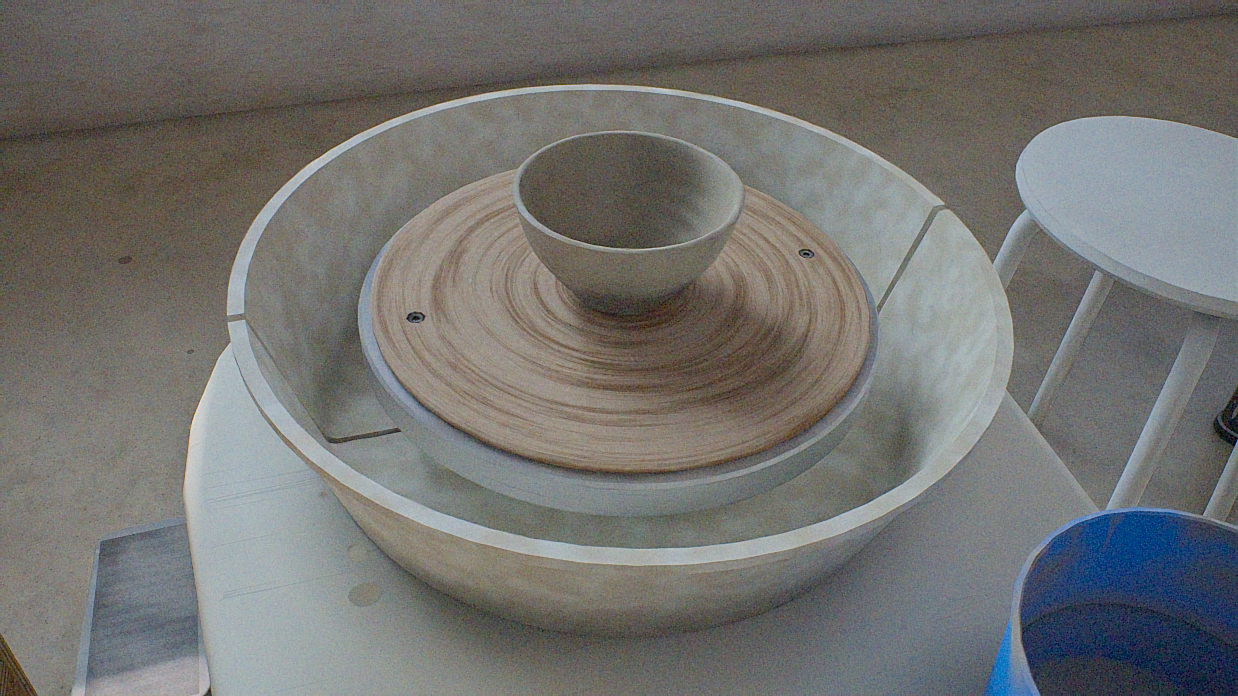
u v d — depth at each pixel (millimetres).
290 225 649
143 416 1232
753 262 653
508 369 563
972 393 566
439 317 595
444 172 763
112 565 906
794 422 542
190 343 1338
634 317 604
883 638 549
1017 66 2136
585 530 592
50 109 1714
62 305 1385
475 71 1926
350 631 537
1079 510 626
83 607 1022
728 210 592
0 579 1041
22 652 978
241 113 1818
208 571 564
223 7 1703
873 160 720
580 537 588
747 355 582
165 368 1299
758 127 771
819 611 561
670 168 634
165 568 902
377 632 537
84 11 1634
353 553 575
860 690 525
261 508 597
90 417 1226
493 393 548
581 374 563
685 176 630
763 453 534
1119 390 1356
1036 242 1621
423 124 741
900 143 1848
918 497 482
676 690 520
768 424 540
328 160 685
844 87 2013
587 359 573
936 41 2213
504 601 517
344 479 470
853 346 593
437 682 517
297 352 631
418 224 667
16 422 1213
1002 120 1941
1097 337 1441
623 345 584
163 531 946
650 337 590
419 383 551
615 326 597
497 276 628
